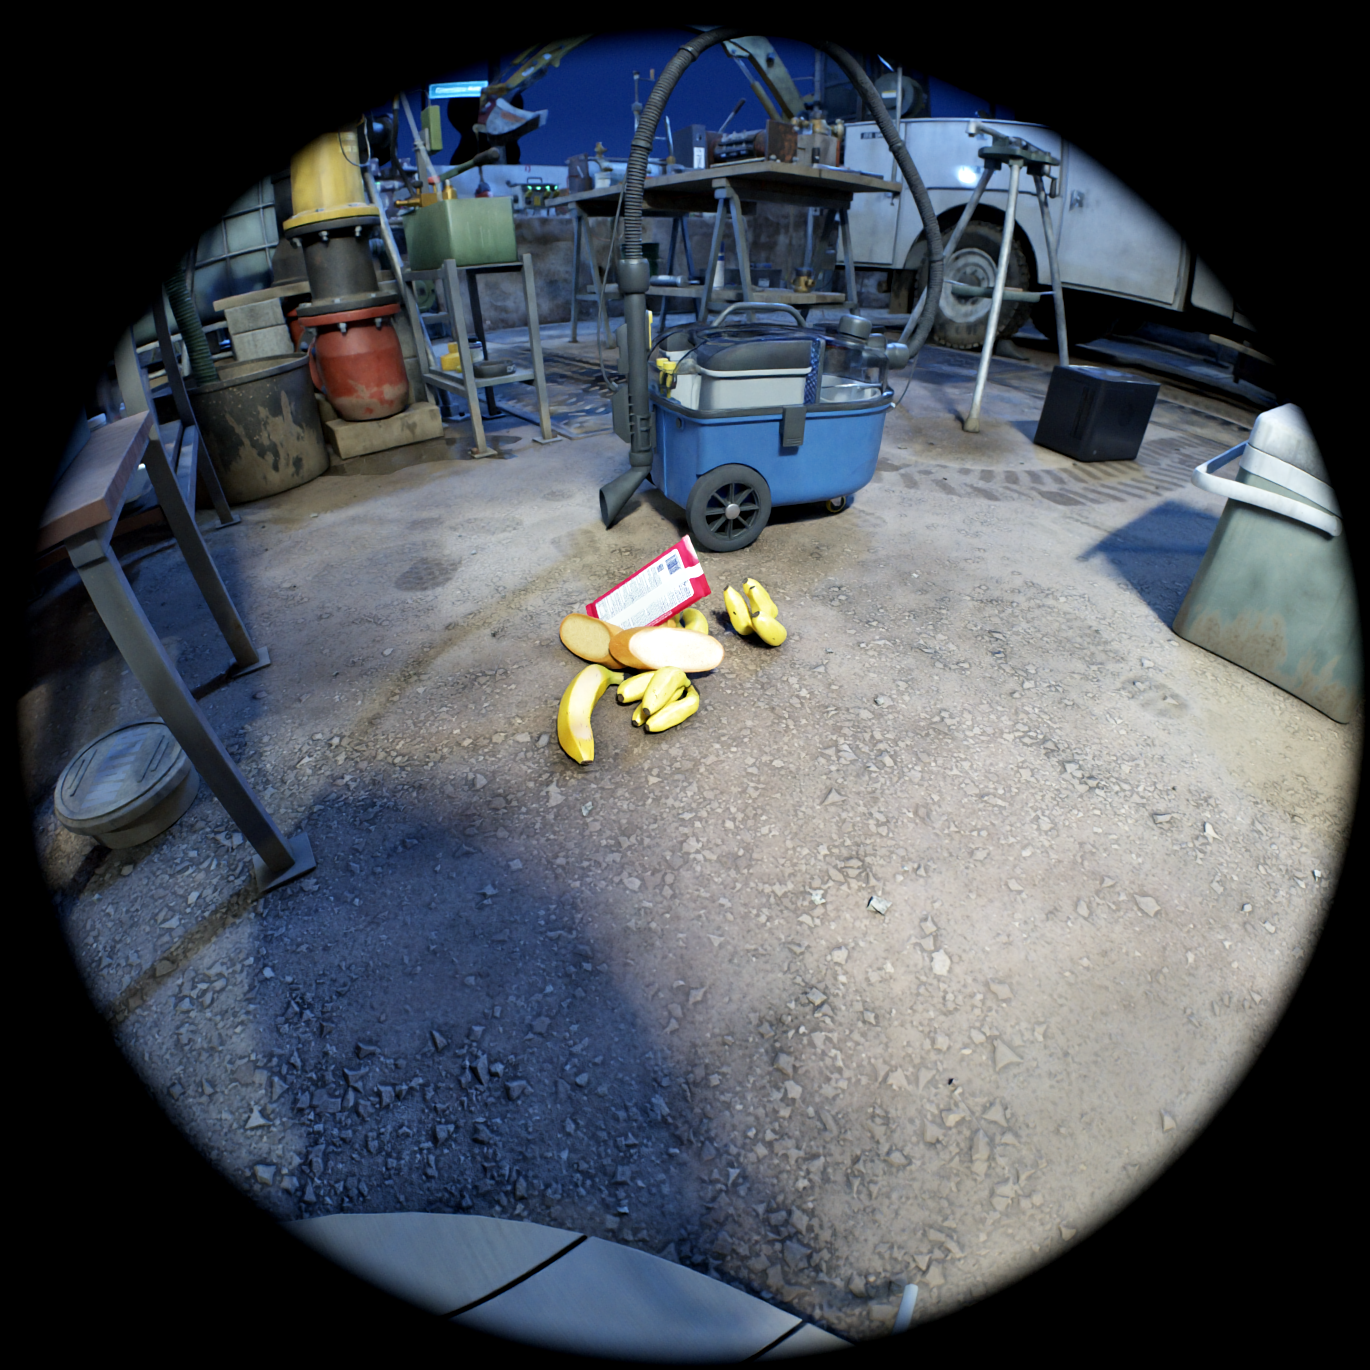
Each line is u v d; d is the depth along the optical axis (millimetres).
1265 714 753
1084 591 1030
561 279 4819
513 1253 305
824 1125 399
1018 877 562
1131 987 465
